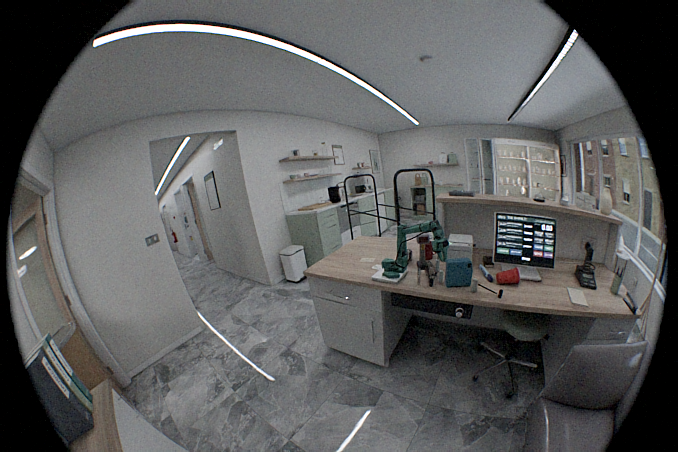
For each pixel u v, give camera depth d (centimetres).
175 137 145.1
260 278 291.3
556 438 17.8
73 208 63.7
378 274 102.0
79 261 75.8
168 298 161.7
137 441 25.2
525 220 68.9
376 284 96.9
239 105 182.5
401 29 78.2
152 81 65.6
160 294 154.2
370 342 118.7
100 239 96.0
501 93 155.0
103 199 93.1
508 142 298.8
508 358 89.1
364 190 401.9
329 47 105.6
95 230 90.2
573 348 30.8
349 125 388.7
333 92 206.2
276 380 130.2
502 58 77.1
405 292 88.9
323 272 118.8
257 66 113.6
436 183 475.6
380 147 518.8
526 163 305.5
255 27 62.5
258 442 82.1
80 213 72.3
